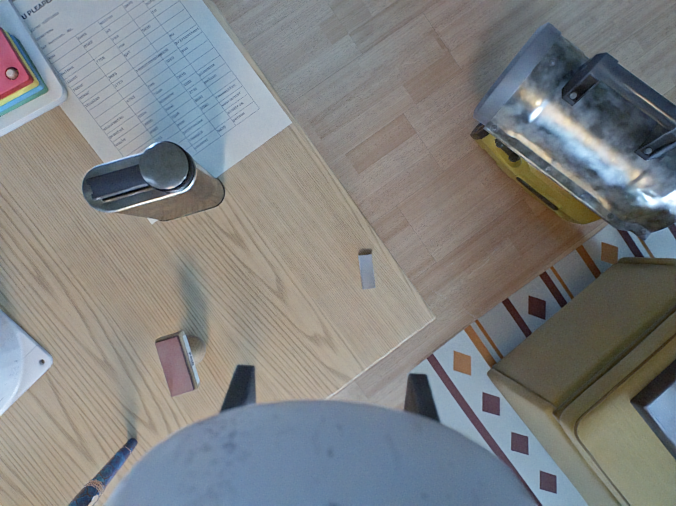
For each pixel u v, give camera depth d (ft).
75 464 1.366
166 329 1.384
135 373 1.378
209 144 1.385
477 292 3.994
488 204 3.988
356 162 3.870
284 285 1.416
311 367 1.428
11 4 1.298
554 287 4.045
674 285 3.069
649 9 4.098
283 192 1.410
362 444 0.199
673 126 2.588
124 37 1.356
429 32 3.910
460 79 3.943
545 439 3.479
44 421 1.355
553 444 3.342
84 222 1.355
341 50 3.840
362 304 1.440
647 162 2.876
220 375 1.402
